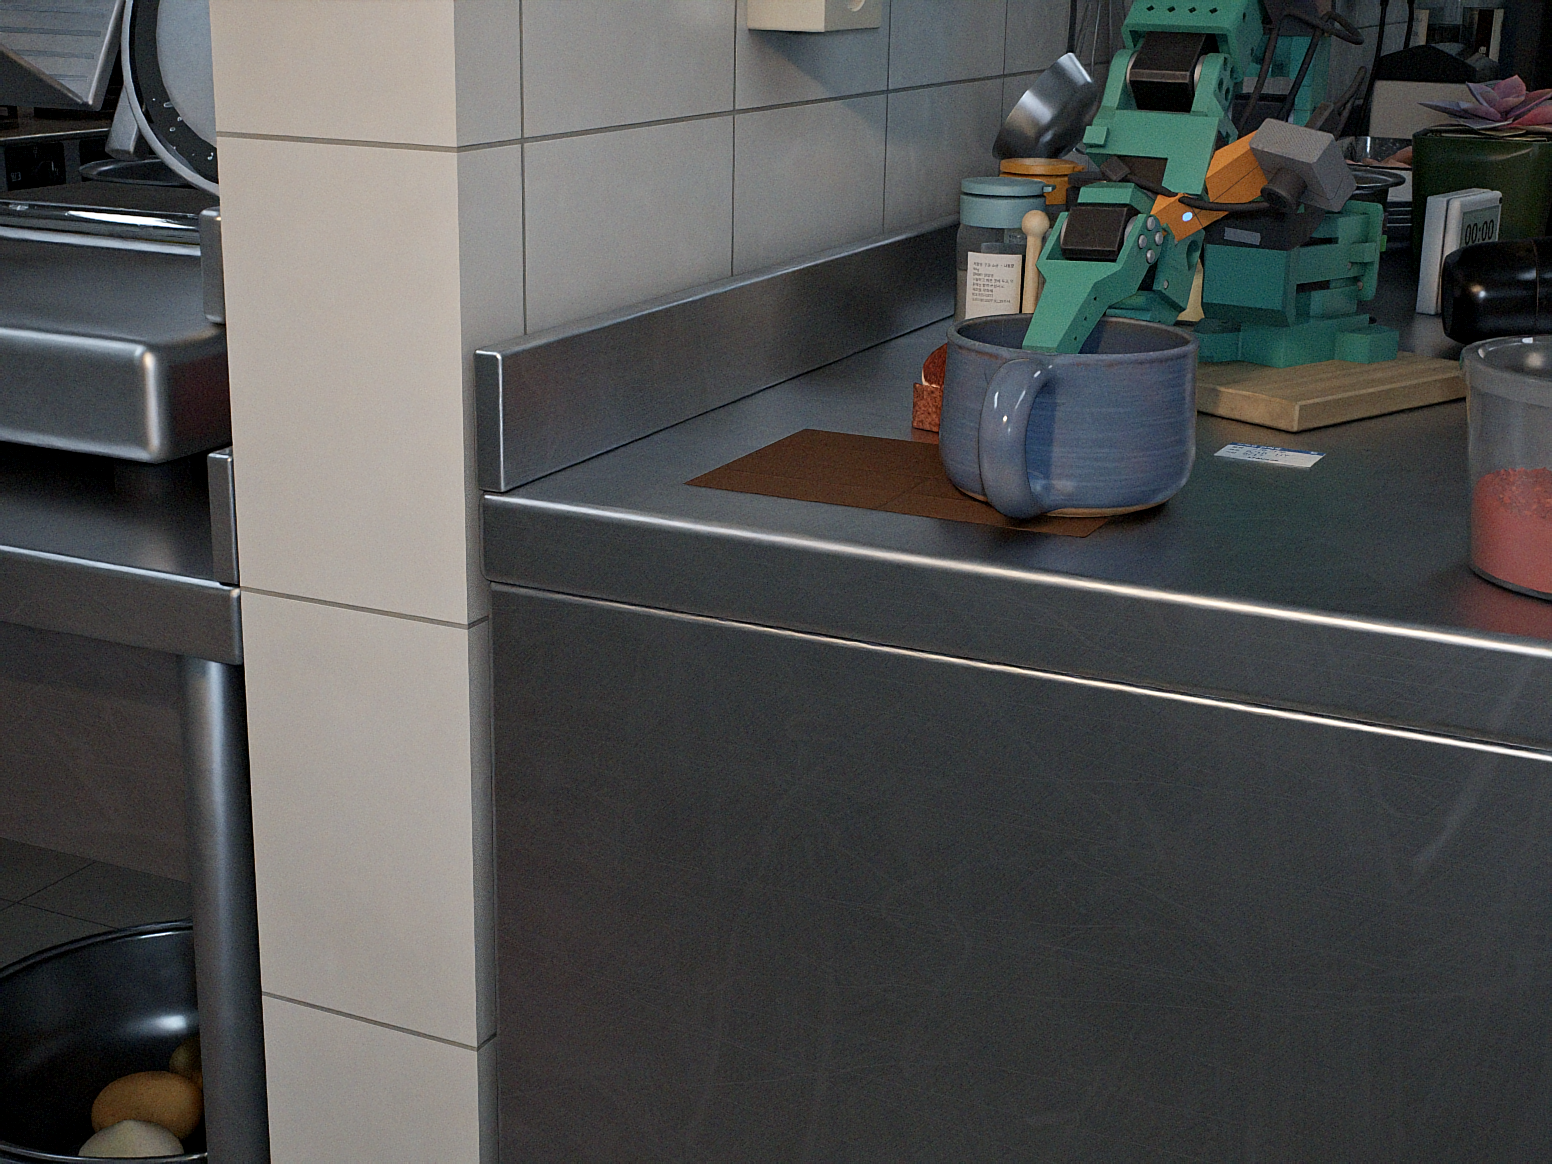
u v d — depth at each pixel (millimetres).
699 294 1041
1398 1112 804
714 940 917
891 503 899
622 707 907
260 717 986
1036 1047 863
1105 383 853
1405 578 806
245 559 967
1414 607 771
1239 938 814
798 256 1178
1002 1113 877
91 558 1015
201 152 1380
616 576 887
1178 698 801
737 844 900
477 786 949
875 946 883
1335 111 928
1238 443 1019
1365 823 782
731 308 1071
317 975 1011
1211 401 1079
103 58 1426
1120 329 938
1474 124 1532
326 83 886
